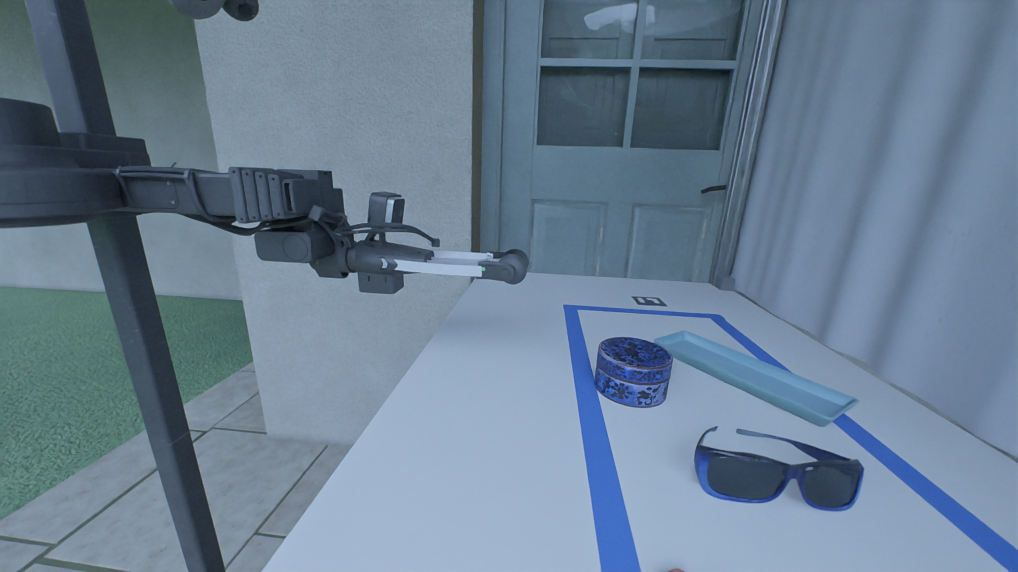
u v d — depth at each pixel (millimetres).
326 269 508
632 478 371
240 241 1244
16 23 2612
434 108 1068
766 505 344
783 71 895
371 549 291
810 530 320
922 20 558
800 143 818
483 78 1193
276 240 442
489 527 313
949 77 523
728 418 472
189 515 611
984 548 307
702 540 308
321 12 1025
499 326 739
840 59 714
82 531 1066
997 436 433
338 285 1255
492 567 281
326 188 455
